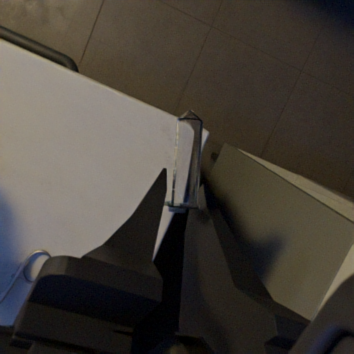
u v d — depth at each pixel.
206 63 1.212
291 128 1.283
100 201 0.353
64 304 0.095
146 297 0.091
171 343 0.108
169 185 0.356
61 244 0.358
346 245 0.427
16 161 0.338
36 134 0.335
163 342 0.113
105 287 0.089
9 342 0.094
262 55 1.224
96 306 0.095
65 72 0.327
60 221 0.353
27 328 0.090
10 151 0.336
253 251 0.657
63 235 0.356
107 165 0.347
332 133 1.300
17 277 0.352
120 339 0.100
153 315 1.164
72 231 0.356
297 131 1.287
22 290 0.363
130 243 0.119
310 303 0.448
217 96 1.236
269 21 1.204
